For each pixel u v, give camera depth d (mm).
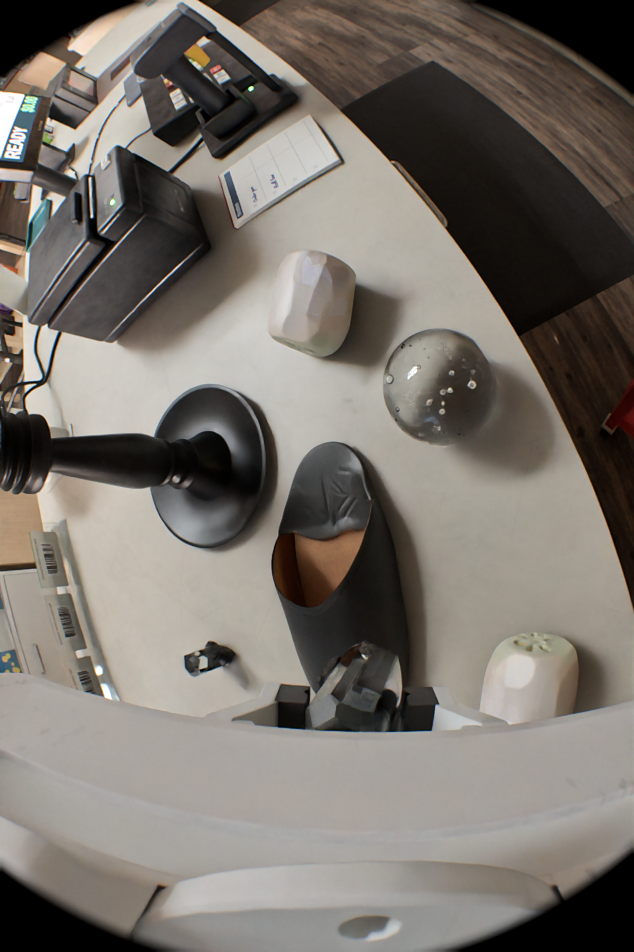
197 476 417
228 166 467
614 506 977
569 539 278
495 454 310
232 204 447
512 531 301
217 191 472
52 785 56
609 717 76
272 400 413
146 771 66
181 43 290
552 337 1073
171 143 519
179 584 469
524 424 299
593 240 976
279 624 401
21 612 1584
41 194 815
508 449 305
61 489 613
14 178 414
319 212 395
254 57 469
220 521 436
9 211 3715
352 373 372
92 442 321
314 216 397
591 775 56
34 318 429
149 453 360
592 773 56
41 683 93
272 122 436
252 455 417
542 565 287
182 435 470
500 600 302
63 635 536
